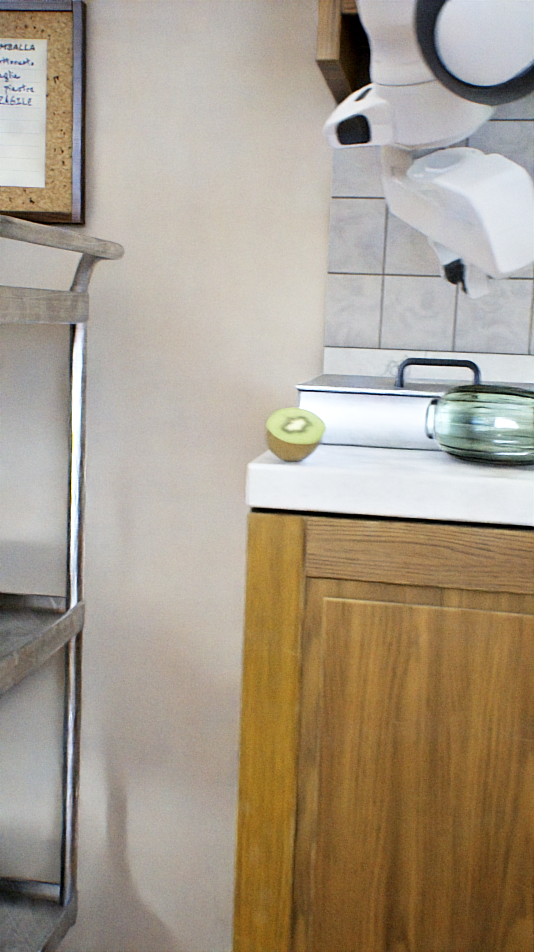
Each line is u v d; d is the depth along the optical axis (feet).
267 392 5.104
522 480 3.032
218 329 5.104
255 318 5.068
